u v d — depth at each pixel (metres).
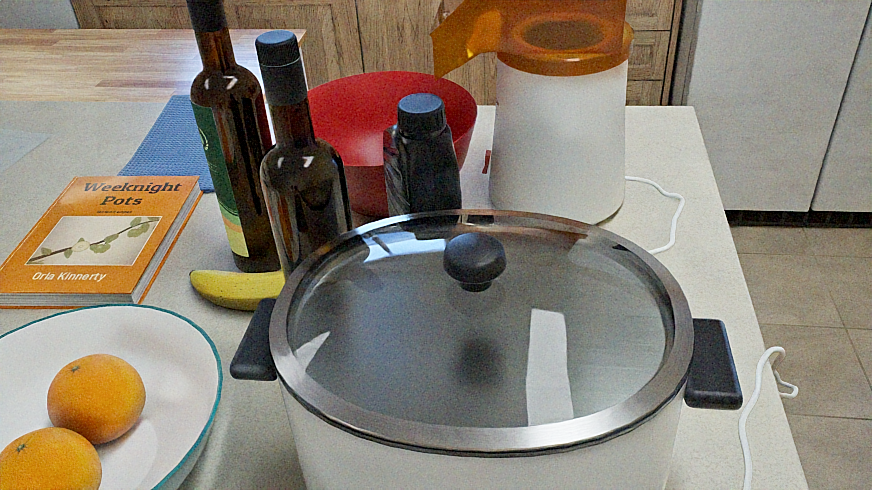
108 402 0.648
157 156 1.095
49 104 1.264
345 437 0.470
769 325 2.035
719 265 0.836
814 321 2.037
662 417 0.472
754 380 0.705
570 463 0.451
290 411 0.518
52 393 0.650
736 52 2.004
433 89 1.003
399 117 0.673
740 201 2.271
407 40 2.337
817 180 2.219
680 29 2.241
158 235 0.901
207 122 0.752
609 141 0.847
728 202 2.278
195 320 0.818
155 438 0.685
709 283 0.814
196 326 0.697
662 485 0.541
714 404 0.504
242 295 0.803
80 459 0.601
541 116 0.818
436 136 0.677
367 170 0.833
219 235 0.940
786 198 2.244
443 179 0.690
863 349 1.949
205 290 0.818
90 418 0.644
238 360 0.555
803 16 1.927
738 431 0.661
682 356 0.484
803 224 2.343
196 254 0.912
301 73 0.581
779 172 2.197
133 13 2.413
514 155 0.865
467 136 0.880
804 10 1.918
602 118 0.824
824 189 2.211
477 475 0.455
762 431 0.659
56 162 1.109
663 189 0.959
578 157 0.840
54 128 1.195
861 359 1.923
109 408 0.649
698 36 1.992
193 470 0.663
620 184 0.899
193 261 0.901
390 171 0.728
